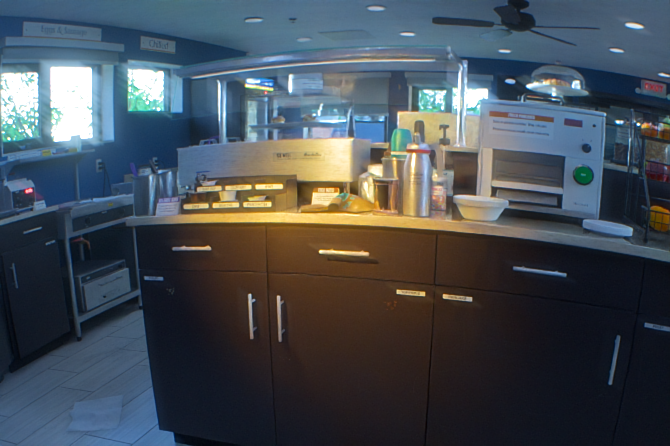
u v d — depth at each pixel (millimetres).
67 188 3788
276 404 1981
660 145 1885
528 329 1617
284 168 1881
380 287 1688
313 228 1658
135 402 2665
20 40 2709
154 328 1985
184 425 2147
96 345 3423
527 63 5916
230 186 1749
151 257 1855
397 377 1807
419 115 2124
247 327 1876
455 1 3551
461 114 1902
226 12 3790
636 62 4764
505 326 1633
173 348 2000
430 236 1575
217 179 1838
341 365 1843
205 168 1953
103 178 4164
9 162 3024
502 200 1575
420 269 1628
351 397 1885
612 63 5106
